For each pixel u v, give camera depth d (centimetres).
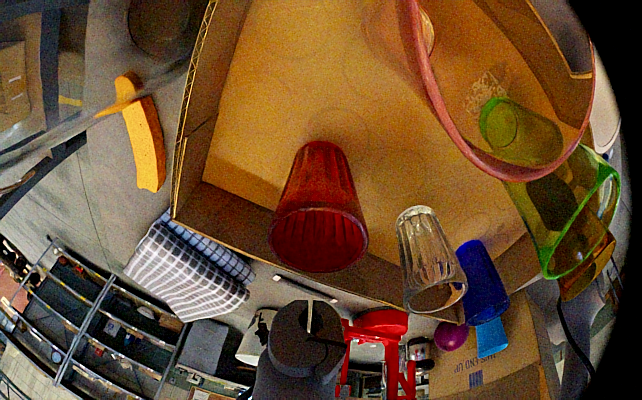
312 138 17.4
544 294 20.4
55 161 51.5
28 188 43.5
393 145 15.8
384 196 19.1
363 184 18.9
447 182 16.1
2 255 555.3
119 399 199.1
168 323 269.9
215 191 22.7
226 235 19.9
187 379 232.6
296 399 11.3
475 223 17.5
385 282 22.2
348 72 13.3
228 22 10.2
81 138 59.5
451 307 22.9
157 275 26.6
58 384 146.8
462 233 18.9
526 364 12.6
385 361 29.5
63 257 261.9
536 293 21.0
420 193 17.7
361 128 15.7
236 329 280.2
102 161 25.4
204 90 12.9
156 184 23.2
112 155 24.3
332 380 13.1
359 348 48.4
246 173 21.3
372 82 13.2
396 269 24.1
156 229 23.4
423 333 37.6
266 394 12.4
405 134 14.8
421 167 16.1
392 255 23.7
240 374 278.8
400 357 39.6
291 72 14.4
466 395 21.2
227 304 26.5
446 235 19.7
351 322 38.2
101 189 29.3
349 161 17.9
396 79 12.4
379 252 23.9
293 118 16.7
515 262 15.7
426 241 21.1
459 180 15.5
